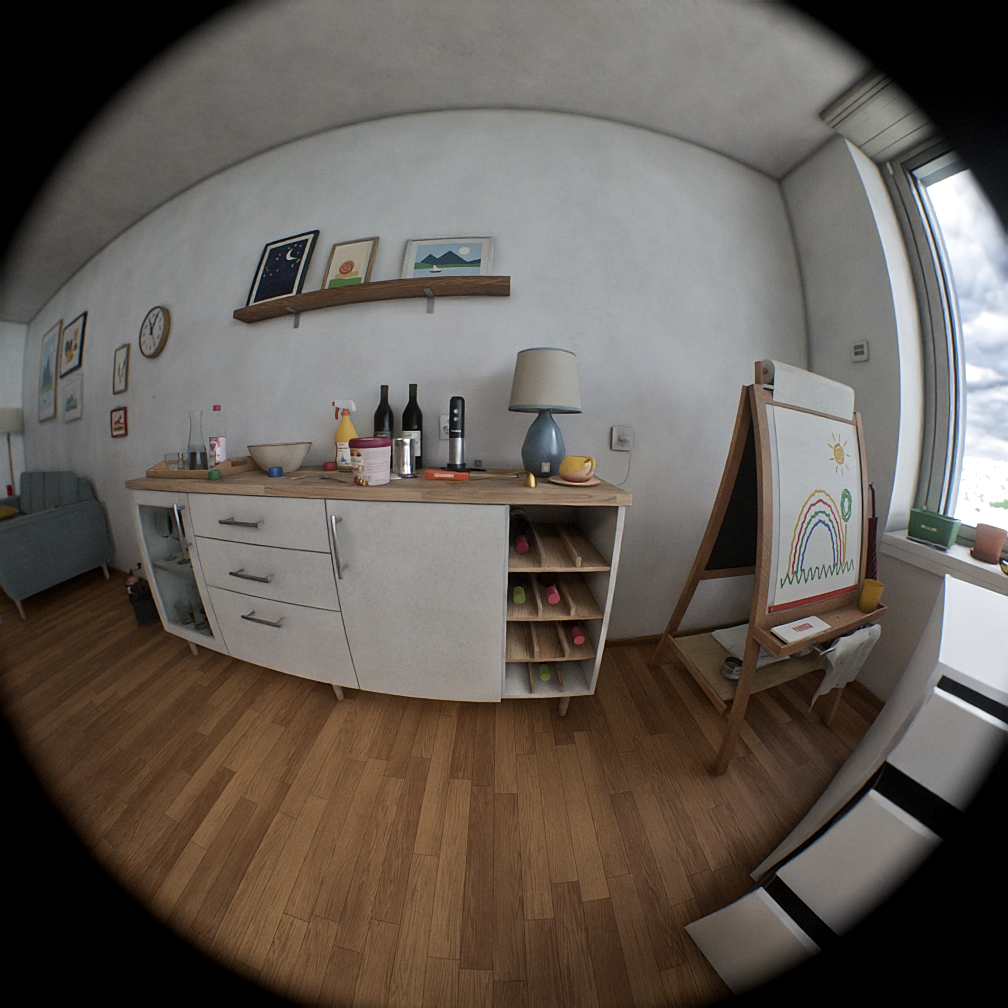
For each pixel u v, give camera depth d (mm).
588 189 947
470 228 979
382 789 589
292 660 793
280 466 896
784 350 1079
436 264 972
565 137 885
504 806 580
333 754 666
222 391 1053
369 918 237
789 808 389
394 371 1077
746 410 703
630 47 431
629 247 1002
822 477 650
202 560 727
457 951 198
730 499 821
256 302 929
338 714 828
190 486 675
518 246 999
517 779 668
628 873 364
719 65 386
